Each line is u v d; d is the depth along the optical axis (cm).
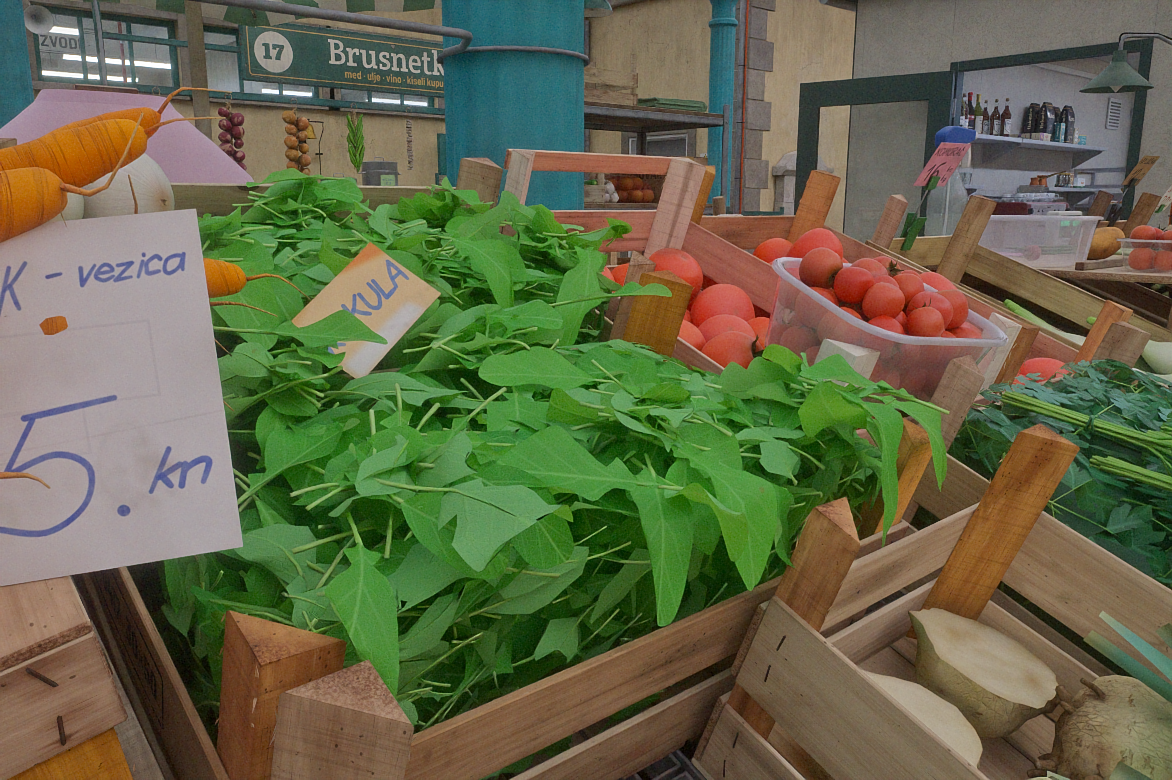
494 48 127.3
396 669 32.9
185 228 29.8
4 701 27.0
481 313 61.1
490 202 90.5
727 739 55.3
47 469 29.2
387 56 524.3
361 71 515.4
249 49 473.5
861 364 70.6
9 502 29.0
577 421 50.1
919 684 64.3
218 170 97.6
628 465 46.4
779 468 50.8
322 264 65.3
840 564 47.6
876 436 53.0
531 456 39.0
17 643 26.9
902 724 45.6
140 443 29.8
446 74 135.2
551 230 79.8
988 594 71.4
